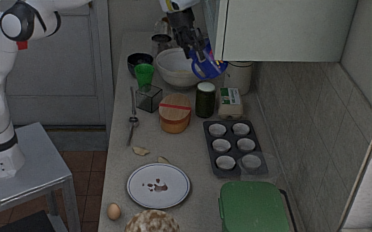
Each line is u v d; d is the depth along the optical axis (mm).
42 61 2763
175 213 1302
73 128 3042
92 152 2848
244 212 1083
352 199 985
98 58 2764
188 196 1360
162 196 1347
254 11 952
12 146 1613
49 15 1373
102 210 1298
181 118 1579
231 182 1167
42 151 1758
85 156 2813
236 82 1809
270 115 1640
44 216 2086
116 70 2507
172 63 1942
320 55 1032
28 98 2909
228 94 1721
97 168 2728
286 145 1443
